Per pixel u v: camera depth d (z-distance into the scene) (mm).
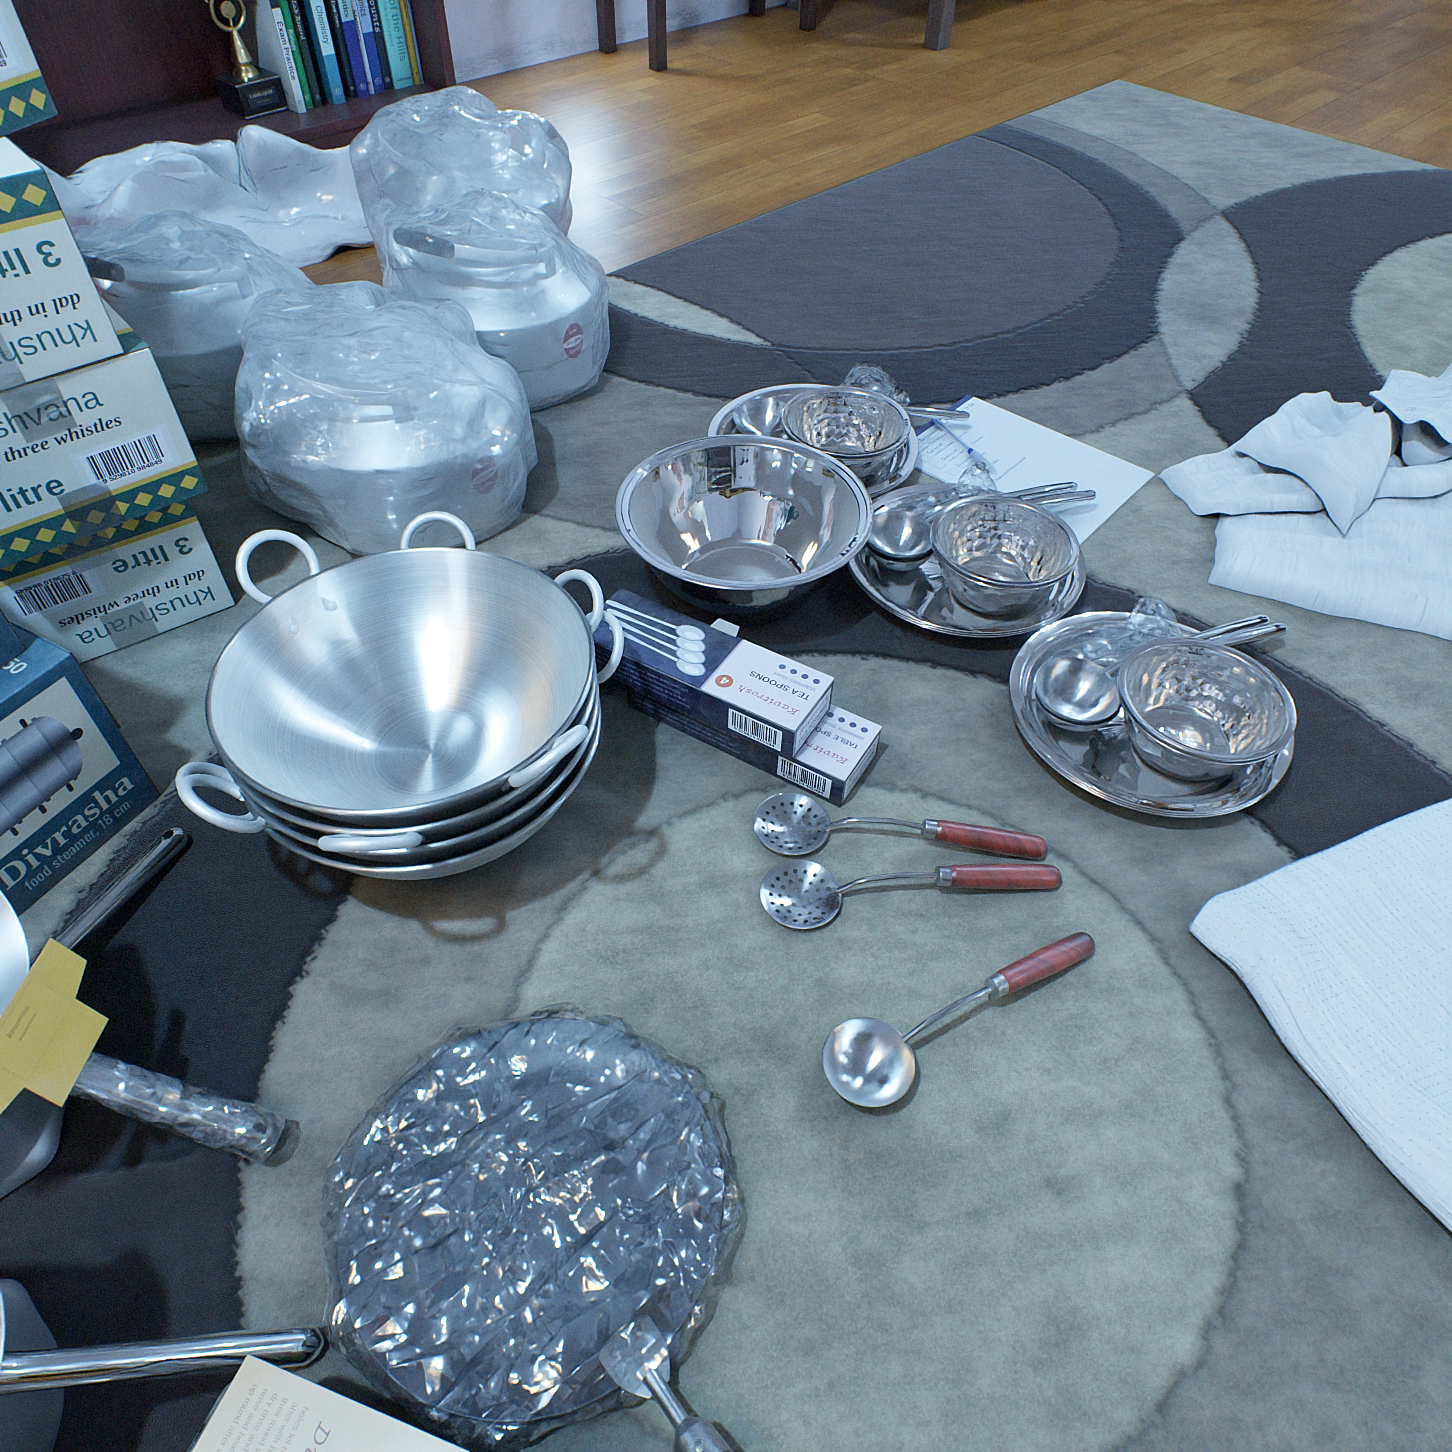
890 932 894
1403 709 1091
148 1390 655
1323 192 2076
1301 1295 707
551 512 1294
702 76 2523
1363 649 1154
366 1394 656
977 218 1949
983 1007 848
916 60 2651
